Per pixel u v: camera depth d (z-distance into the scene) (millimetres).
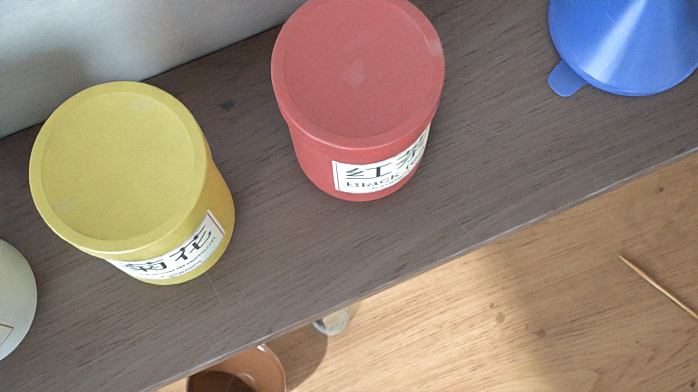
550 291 1249
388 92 512
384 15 523
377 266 622
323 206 633
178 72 656
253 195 635
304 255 624
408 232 628
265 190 635
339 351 1232
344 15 523
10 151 643
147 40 606
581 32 637
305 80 514
